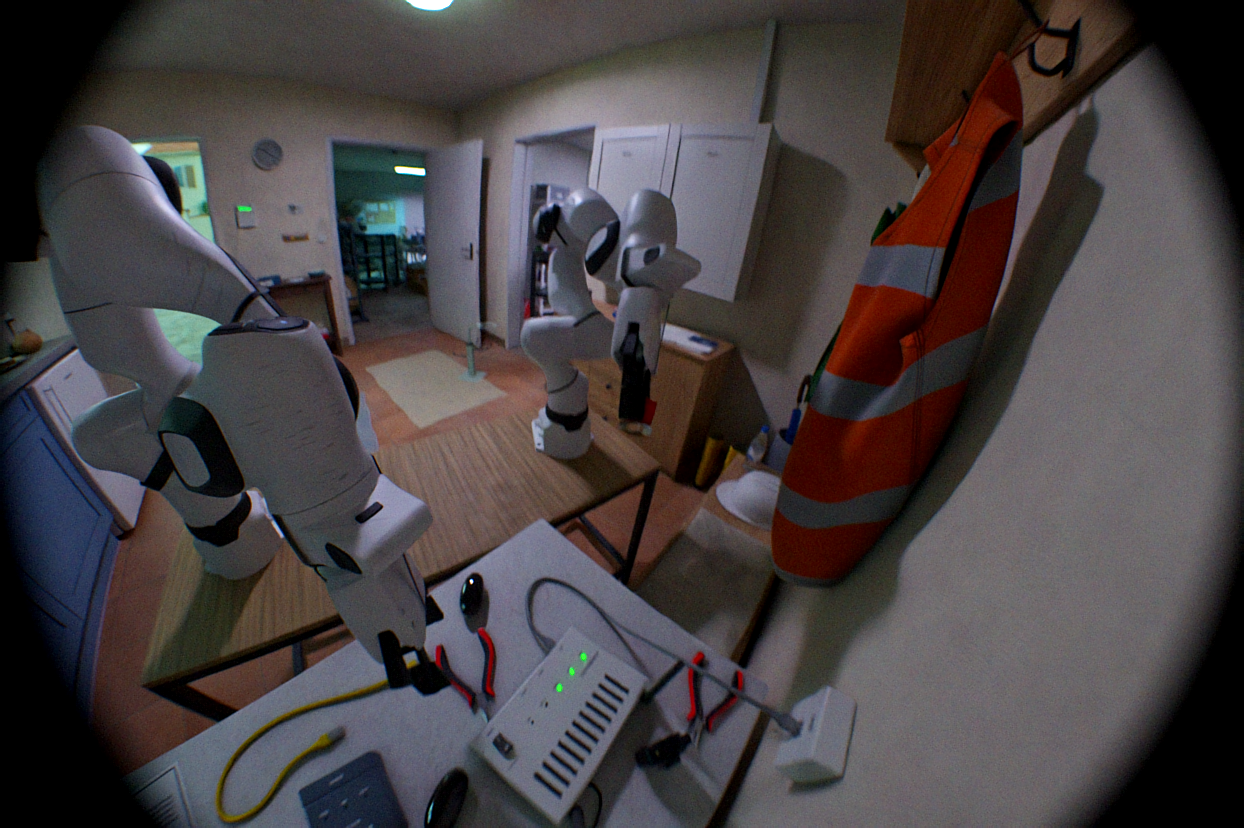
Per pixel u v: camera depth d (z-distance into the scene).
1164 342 0.065
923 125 0.552
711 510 1.079
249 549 0.386
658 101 1.544
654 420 1.787
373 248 6.834
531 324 0.715
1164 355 0.064
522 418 1.023
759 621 0.796
